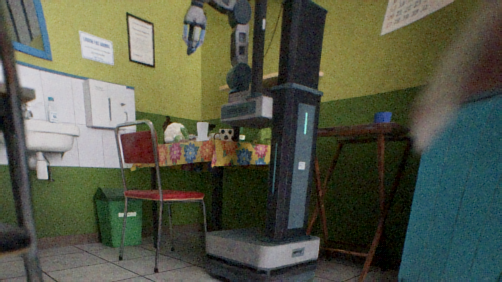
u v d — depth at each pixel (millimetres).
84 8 2335
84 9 2336
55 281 1774
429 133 231
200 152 1951
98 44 2430
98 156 2616
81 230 2672
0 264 2072
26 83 2196
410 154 1941
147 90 2761
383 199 1793
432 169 1517
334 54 2153
